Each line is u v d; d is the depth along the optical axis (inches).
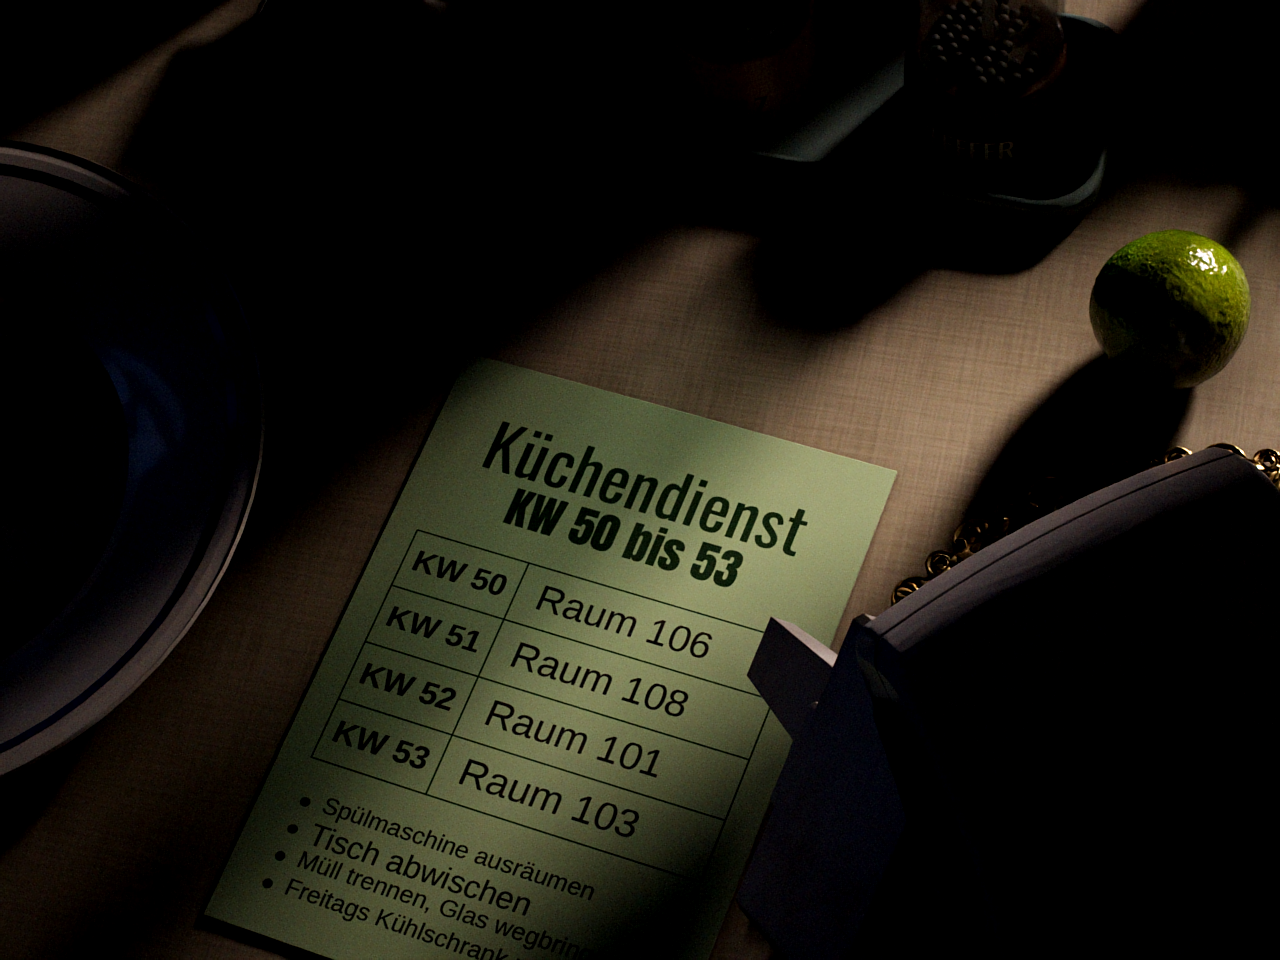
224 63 39.78
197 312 36.67
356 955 32.78
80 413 36.77
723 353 36.60
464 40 39.59
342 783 33.92
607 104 38.15
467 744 34.04
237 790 34.06
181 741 34.45
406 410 36.58
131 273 37.28
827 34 38.84
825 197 37.70
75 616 35.07
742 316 36.86
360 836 33.55
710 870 32.95
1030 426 35.66
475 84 39.17
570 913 32.83
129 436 36.50
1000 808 15.38
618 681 34.29
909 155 37.69
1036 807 15.41
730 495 35.46
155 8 40.42
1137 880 15.49
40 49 40.23
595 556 35.19
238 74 39.65
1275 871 15.02
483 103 38.99
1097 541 15.56
